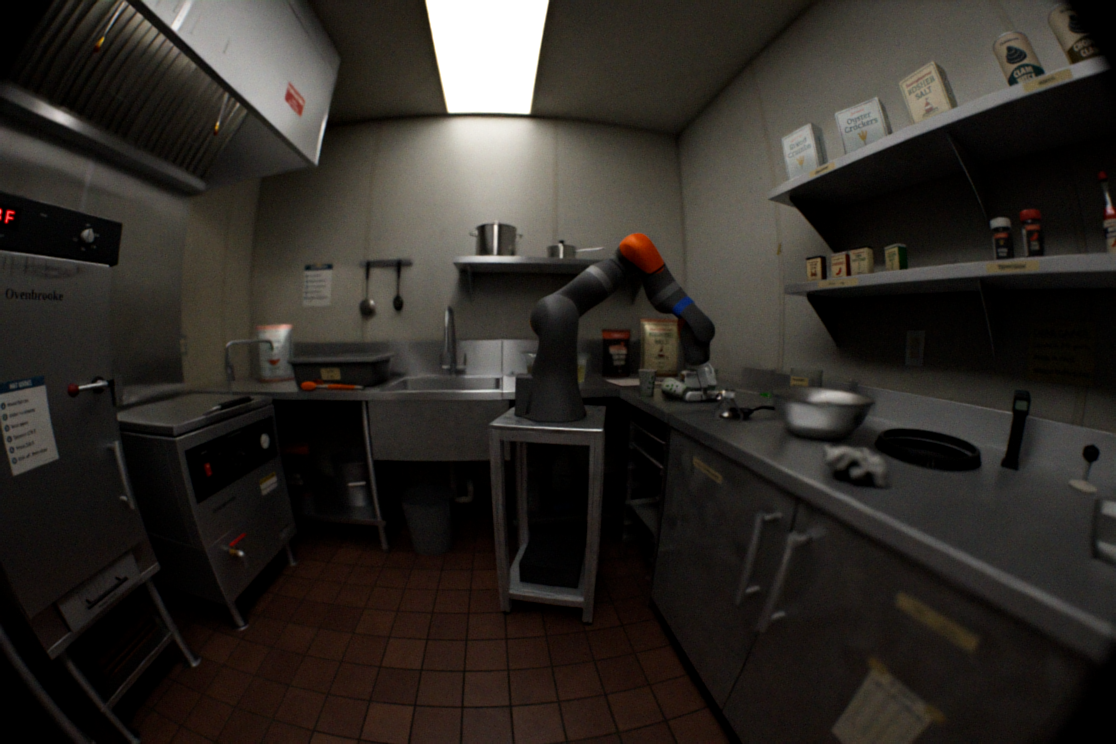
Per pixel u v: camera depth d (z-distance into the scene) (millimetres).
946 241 590
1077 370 224
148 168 751
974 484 340
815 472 540
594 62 1454
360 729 588
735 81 1415
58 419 293
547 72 1550
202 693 458
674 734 636
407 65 1372
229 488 939
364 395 1435
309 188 1820
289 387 1490
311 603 1083
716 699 643
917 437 629
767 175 1364
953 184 519
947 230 579
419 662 912
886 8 459
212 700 456
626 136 2117
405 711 696
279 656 758
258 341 1459
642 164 2155
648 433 1333
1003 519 222
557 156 2064
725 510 772
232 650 690
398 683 802
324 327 1943
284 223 1816
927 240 657
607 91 1716
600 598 1323
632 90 1686
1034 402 348
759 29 1005
